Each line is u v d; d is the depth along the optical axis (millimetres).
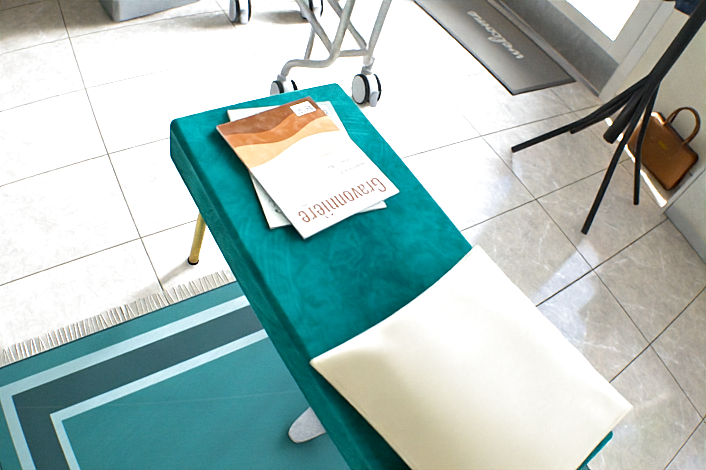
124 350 1073
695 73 1887
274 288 772
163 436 992
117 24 1712
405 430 630
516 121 1985
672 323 1588
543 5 2403
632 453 1257
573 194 1821
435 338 696
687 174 2056
